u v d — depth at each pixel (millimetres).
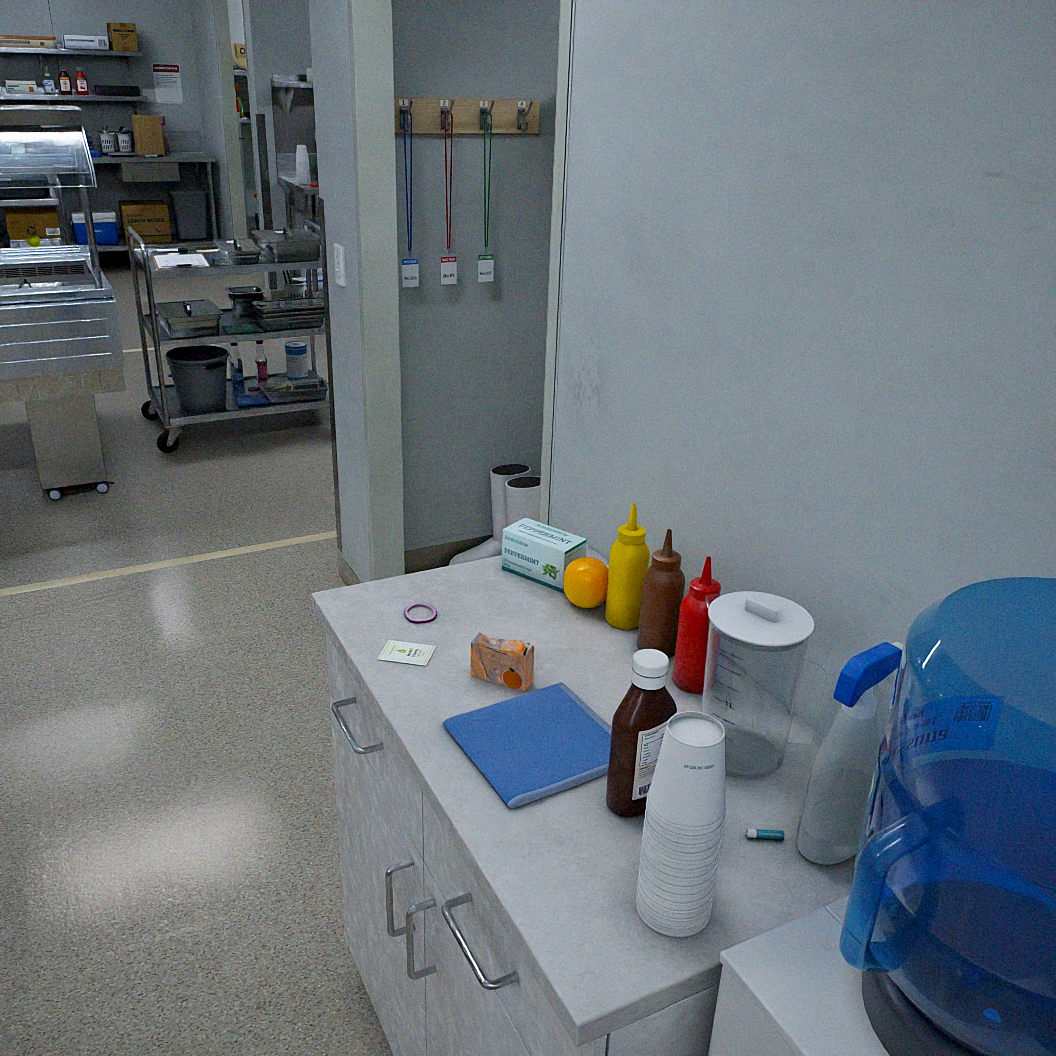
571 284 1749
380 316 2847
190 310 4522
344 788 1757
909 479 1134
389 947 1649
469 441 3498
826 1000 865
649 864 1005
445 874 1293
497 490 3525
